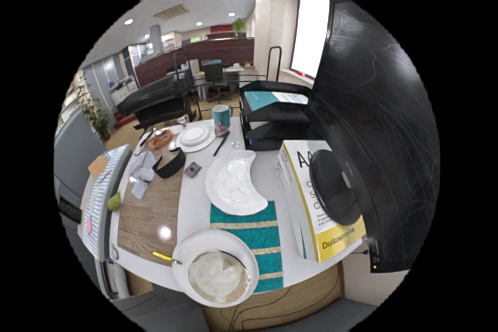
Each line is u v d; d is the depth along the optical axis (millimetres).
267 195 308
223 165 352
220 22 2440
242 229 249
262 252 214
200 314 267
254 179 338
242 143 428
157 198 279
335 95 149
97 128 1244
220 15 1681
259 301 485
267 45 1231
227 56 2086
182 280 144
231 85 2554
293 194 248
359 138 119
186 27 2109
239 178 325
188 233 235
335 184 196
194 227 246
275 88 427
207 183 298
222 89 2883
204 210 276
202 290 112
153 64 1596
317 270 171
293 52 1269
